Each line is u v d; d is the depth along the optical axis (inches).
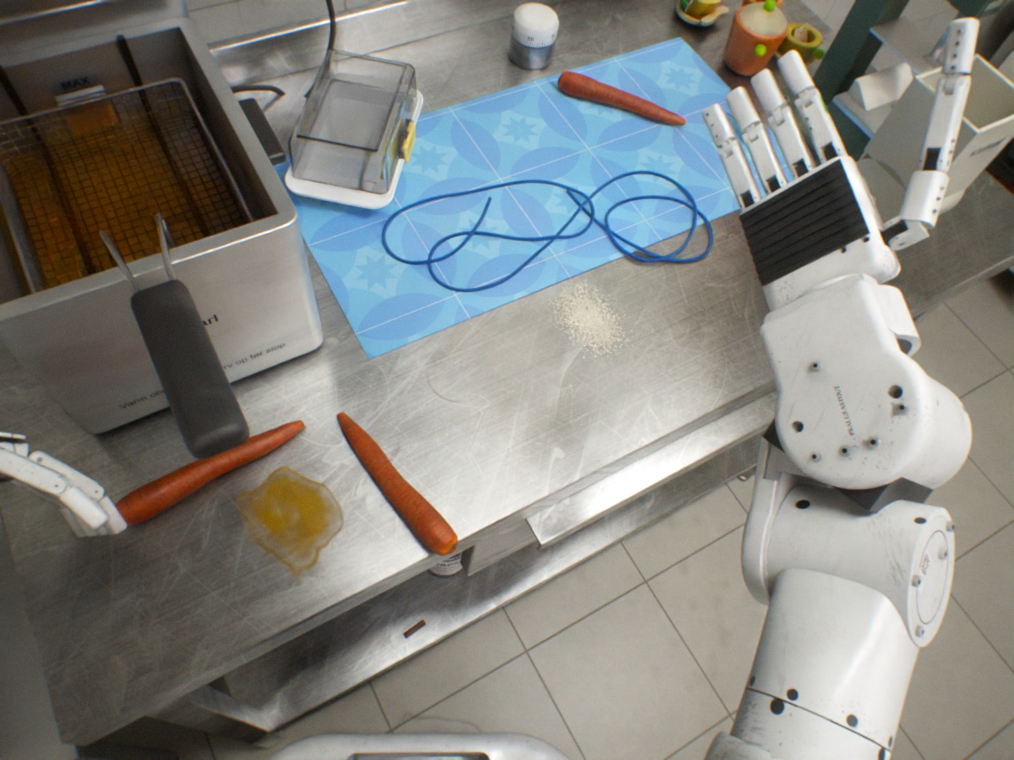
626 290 32.23
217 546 25.11
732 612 61.54
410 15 37.40
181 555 24.85
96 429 25.67
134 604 23.95
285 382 28.39
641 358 30.58
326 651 49.55
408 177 34.03
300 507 26.04
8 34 24.02
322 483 26.57
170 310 18.06
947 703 59.69
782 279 19.01
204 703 32.91
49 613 23.56
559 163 35.44
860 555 15.51
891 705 14.72
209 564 24.80
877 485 15.30
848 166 18.50
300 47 35.74
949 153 17.03
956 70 16.81
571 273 32.25
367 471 26.97
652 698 57.61
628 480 29.98
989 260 35.31
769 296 19.25
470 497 26.88
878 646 14.80
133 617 23.75
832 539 16.00
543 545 28.56
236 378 27.41
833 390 15.86
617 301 31.89
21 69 24.56
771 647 15.84
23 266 22.07
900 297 17.25
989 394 75.09
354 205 31.80
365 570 25.22
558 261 32.51
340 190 31.99
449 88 37.37
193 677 23.14
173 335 17.73
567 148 35.99
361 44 37.34
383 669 49.39
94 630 23.45
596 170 35.46
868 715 14.46
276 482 26.40
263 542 25.34
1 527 41.45
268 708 47.53
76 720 22.19
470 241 32.56
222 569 24.76
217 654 23.47
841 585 15.62
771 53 38.84
